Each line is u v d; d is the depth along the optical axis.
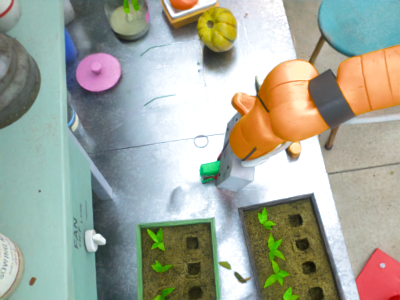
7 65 0.597
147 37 1.091
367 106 0.547
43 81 0.661
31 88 0.639
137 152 0.980
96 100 1.032
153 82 1.044
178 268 0.840
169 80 1.044
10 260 0.522
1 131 0.634
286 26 1.088
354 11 1.447
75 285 0.584
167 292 0.809
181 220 0.864
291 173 0.950
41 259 0.565
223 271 0.881
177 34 1.091
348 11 1.447
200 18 1.017
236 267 0.883
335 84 0.549
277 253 0.827
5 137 0.630
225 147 0.804
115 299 0.869
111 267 0.891
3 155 0.620
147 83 1.043
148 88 1.038
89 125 1.009
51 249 0.570
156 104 1.022
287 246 0.849
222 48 1.023
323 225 0.851
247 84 1.033
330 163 1.906
